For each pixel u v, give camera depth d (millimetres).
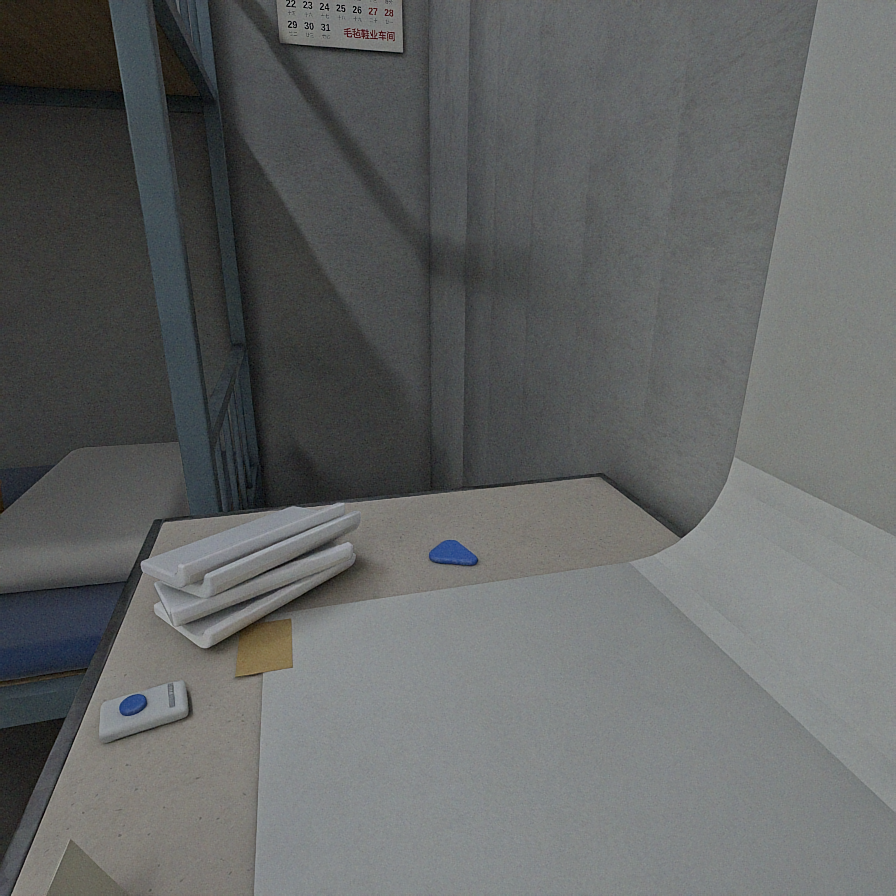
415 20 1468
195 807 327
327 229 1575
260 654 442
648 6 634
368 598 515
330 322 1657
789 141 475
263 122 1457
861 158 414
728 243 549
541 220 937
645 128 656
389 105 1515
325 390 1718
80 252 1449
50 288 1457
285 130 1474
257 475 1655
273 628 471
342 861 297
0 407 1516
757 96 502
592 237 788
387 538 617
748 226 524
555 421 949
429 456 1873
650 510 683
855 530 441
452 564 568
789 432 494
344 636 462
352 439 1789
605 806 326
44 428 1559
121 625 478
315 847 303
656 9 621
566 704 396
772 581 487
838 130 429
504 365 1156
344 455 1799
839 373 444
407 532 629
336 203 1560
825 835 310
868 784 339
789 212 476
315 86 1460
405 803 327
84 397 1559
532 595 516
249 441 1657
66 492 1155
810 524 478
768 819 319
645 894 282
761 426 524
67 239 1433
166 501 1122
